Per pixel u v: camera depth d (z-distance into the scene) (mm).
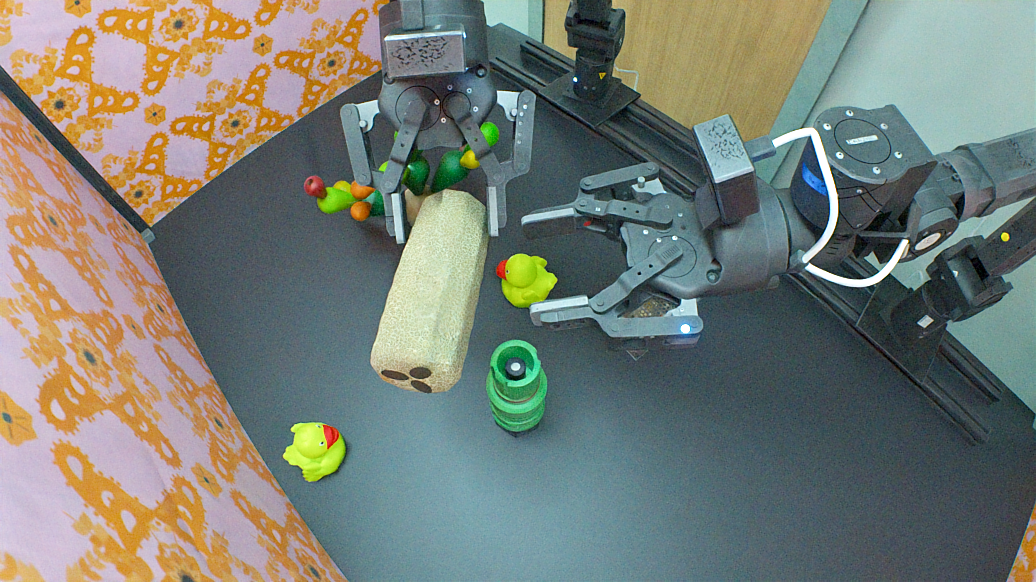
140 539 246
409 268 316
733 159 224
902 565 478
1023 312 848
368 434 603
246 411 620
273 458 589
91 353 346
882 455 550
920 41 737
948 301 490
